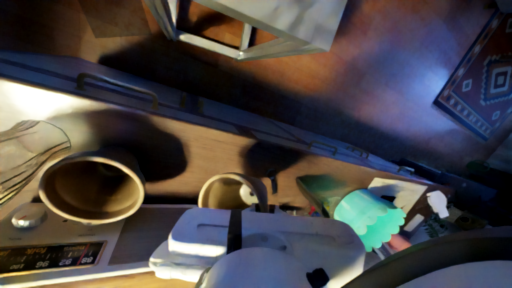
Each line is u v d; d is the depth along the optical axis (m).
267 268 0.101
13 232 0.245
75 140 0.289
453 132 2.251
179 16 0.875
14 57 0.386
